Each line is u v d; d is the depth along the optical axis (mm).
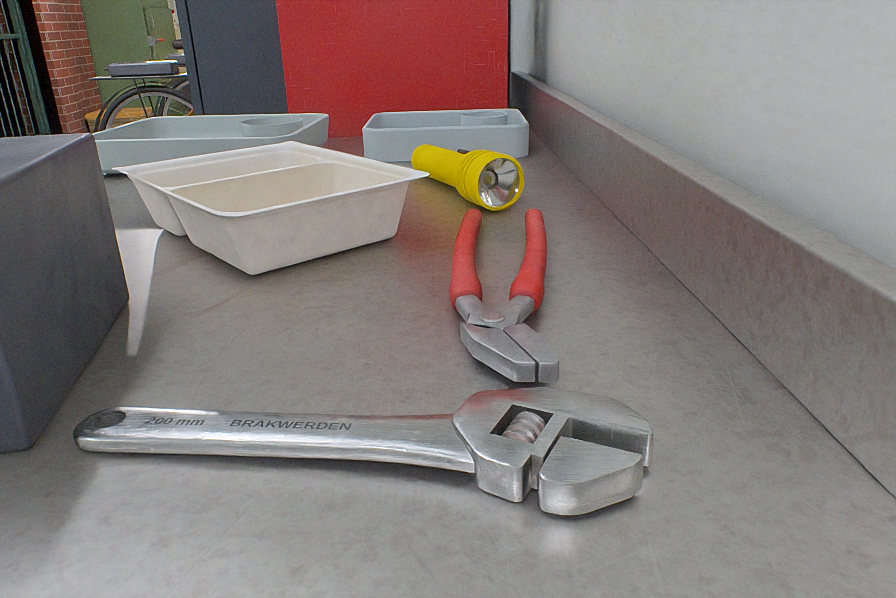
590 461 214
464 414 242
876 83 257
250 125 760
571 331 335
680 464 235
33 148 311
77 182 324
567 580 188
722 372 293
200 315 367
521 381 281
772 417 260
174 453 246
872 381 222
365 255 452
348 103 890
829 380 246
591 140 581
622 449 233
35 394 259
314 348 326
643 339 324
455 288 352
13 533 213
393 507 219
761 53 342
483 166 521
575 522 210
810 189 304
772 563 192
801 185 311
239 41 1253
